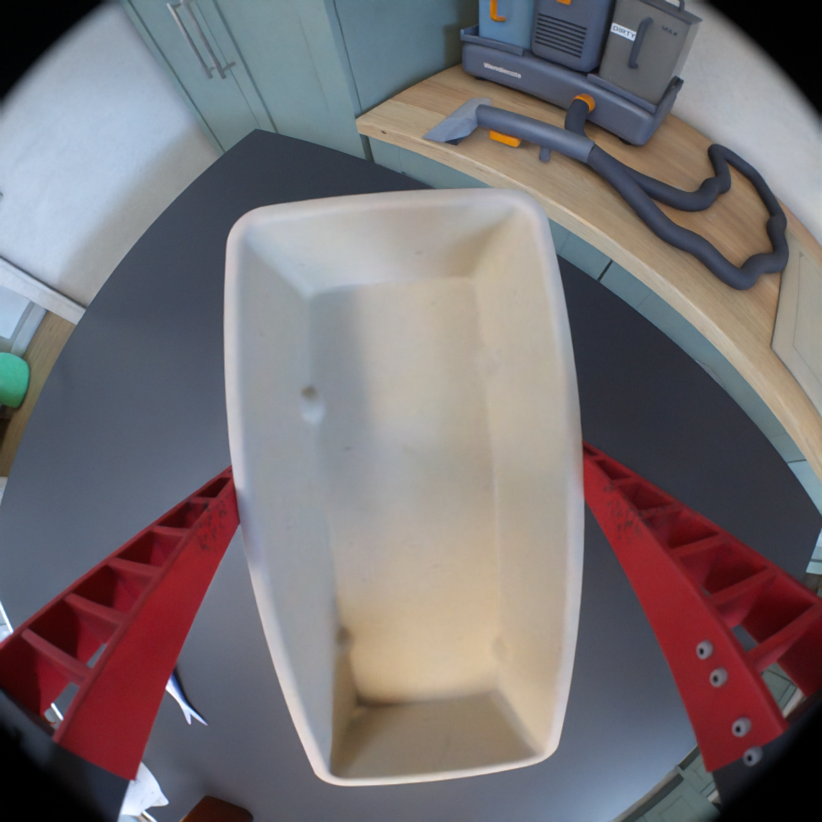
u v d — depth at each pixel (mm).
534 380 101
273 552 92
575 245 423
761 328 303
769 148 279
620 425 326
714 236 337
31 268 627
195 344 403
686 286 327
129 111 574
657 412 323
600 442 325
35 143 380
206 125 776
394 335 127
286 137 483
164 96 627
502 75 401
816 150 180
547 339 94
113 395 408
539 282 93
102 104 479
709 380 321
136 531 360
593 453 93
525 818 224
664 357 334
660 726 236
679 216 349
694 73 282
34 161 418
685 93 338
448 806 244
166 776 269
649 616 53
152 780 259
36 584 363
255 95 519
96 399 412
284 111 546
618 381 335
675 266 334
